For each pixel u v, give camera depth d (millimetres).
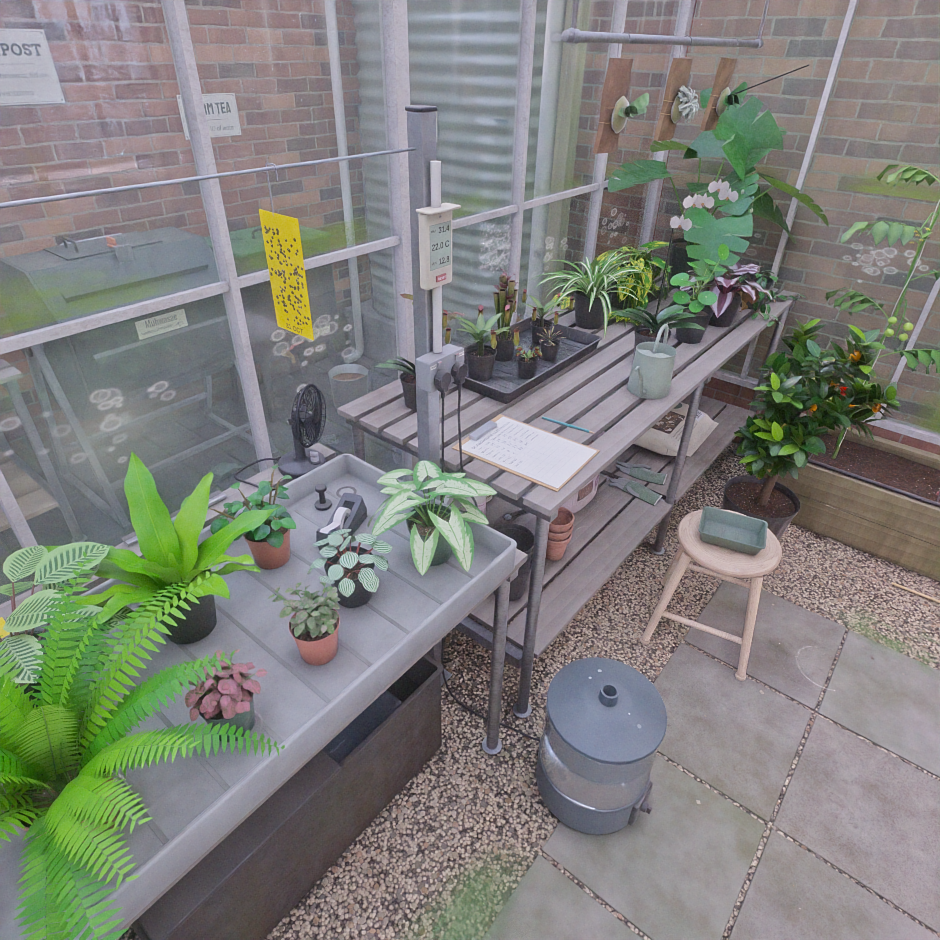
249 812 946
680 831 1653
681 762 1813
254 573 1336
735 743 1866
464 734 1879
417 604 1271
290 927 1462
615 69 1451
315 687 1103
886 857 1609
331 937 1447
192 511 1159
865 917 1495
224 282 1446
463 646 2154
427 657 1665
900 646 2188
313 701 1080
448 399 1863
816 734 1895
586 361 2106
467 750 1837
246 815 942
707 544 1980
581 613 2289
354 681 1041
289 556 1373
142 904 820
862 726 1920
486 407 1826
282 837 1331
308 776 1378
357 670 1135
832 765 1814
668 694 2003
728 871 1575
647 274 2410
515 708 1944
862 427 2145
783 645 2176
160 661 1143
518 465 1568
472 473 1546
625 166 2511
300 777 1376
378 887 1534
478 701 1974
